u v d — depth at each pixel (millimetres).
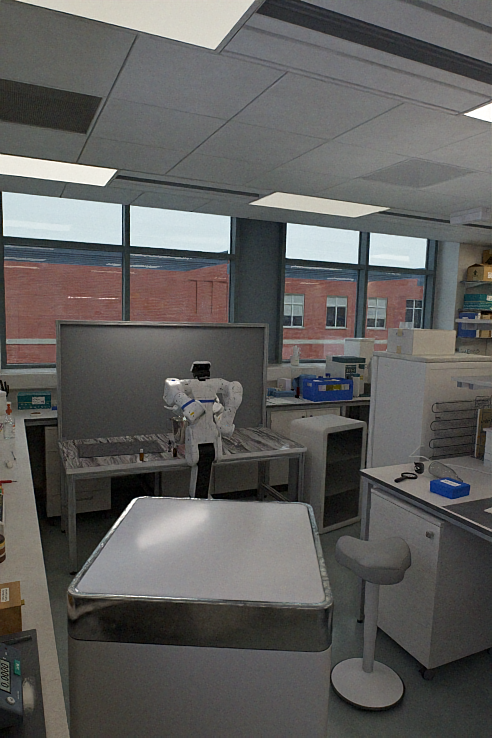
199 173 3583
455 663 2603
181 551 1600
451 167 3264
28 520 2040
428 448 3149
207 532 1743
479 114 2397
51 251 5217
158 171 3555
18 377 4462
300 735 1357
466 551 2428
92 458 3518
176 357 4250
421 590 2452
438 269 6823
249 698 1349
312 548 1645
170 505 1976
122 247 5089
